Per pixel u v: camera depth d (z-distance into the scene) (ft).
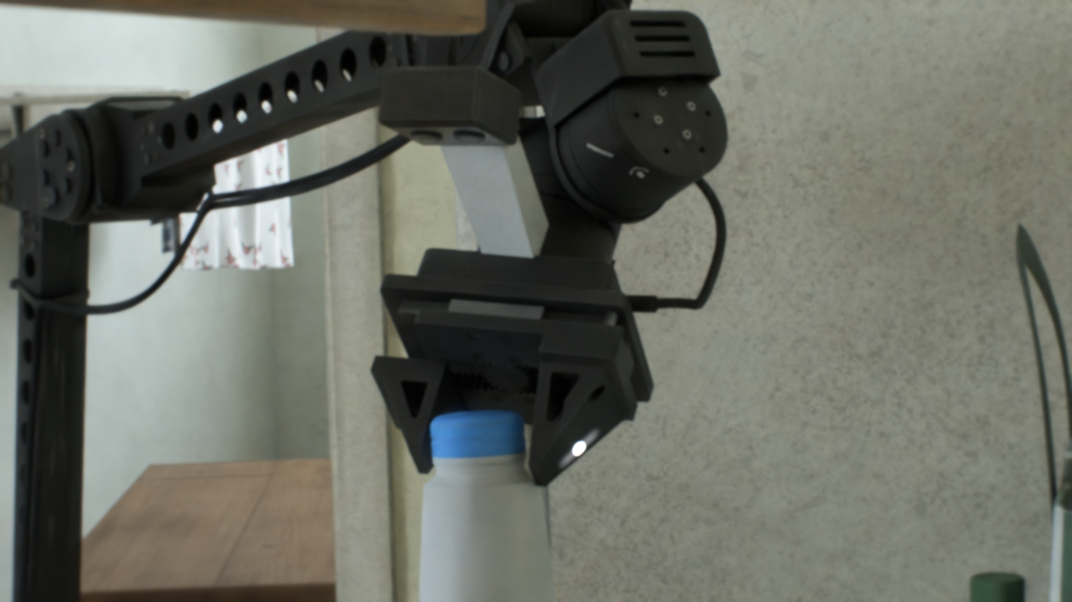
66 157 4.352
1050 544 4.782
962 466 4.829
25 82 13.524
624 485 5.076
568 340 3.064
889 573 4.898
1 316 13.275
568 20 3.402
